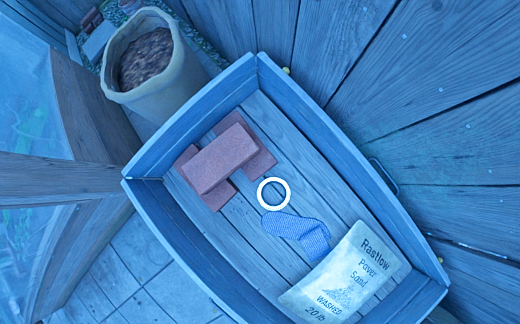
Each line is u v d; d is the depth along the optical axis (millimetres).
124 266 879
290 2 276
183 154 540
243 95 575
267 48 491
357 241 523
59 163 308
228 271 517
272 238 577
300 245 576
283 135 603
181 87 615
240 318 376
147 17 548
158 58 602
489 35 83
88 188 370
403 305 465
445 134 218
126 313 850
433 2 111
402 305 466
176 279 880
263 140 601
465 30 103
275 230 575
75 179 340
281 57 472
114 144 662
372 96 310
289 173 593
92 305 842
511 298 172
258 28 436
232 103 566
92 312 835
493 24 72
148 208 417
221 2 452
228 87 470
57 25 748
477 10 78
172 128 426
